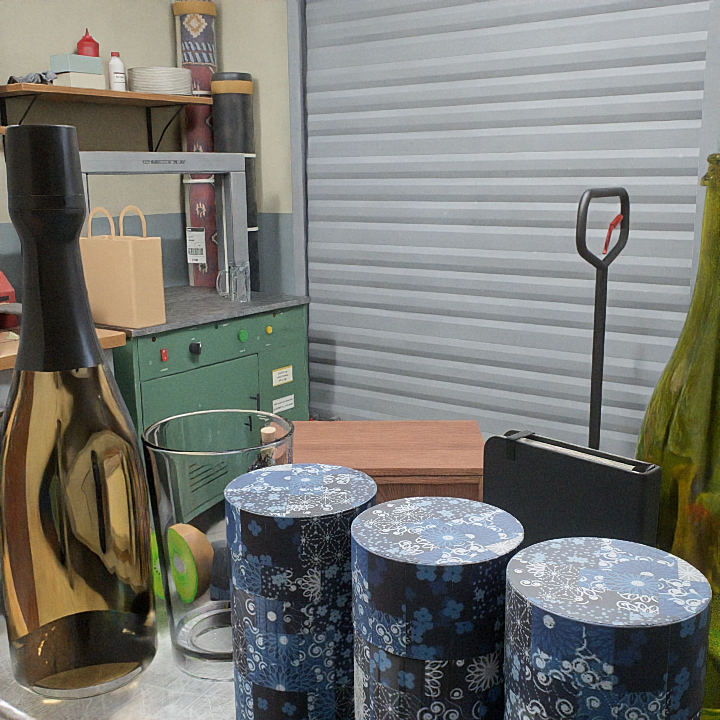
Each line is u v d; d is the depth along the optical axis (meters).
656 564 0.352
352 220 3.390
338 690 0.430
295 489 0.441
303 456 2.241
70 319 0.490
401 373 3.359
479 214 3.055
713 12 2.465
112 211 3.519
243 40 3.609
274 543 0.410
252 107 3.572
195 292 3.504
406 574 0.359
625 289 2.787
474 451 2.263
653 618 0.310
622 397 2.847
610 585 0.335
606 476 0.435
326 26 3.321
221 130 3.532
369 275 3.372
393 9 3.134
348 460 2.206
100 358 0.505
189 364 2.895
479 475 2.146
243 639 0.434
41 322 0.485
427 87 3.100
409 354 3.322
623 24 2.670
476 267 3.091
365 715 0.390
